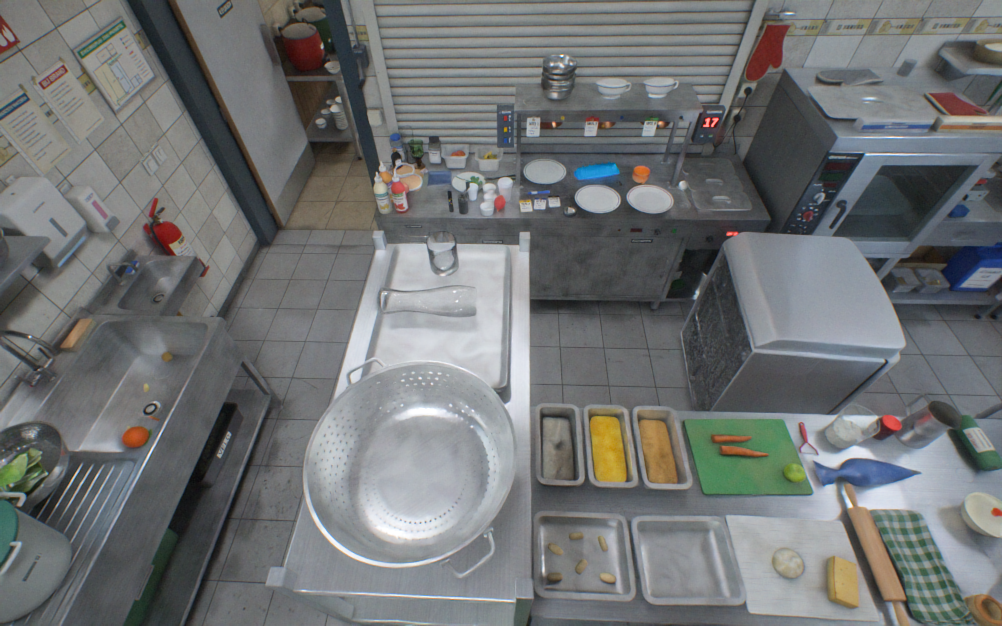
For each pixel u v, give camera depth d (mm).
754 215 2713
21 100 2055
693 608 1510
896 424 1776
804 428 1871
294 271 3804
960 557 1580
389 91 2870
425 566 842
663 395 3002
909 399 2936
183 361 2521
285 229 4140
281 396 3075
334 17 2619
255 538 2527
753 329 2186
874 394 2965
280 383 3138
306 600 896
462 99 2912
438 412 1001
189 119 3111
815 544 1603
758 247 2443
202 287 3271
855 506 1655
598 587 1553
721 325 2567
